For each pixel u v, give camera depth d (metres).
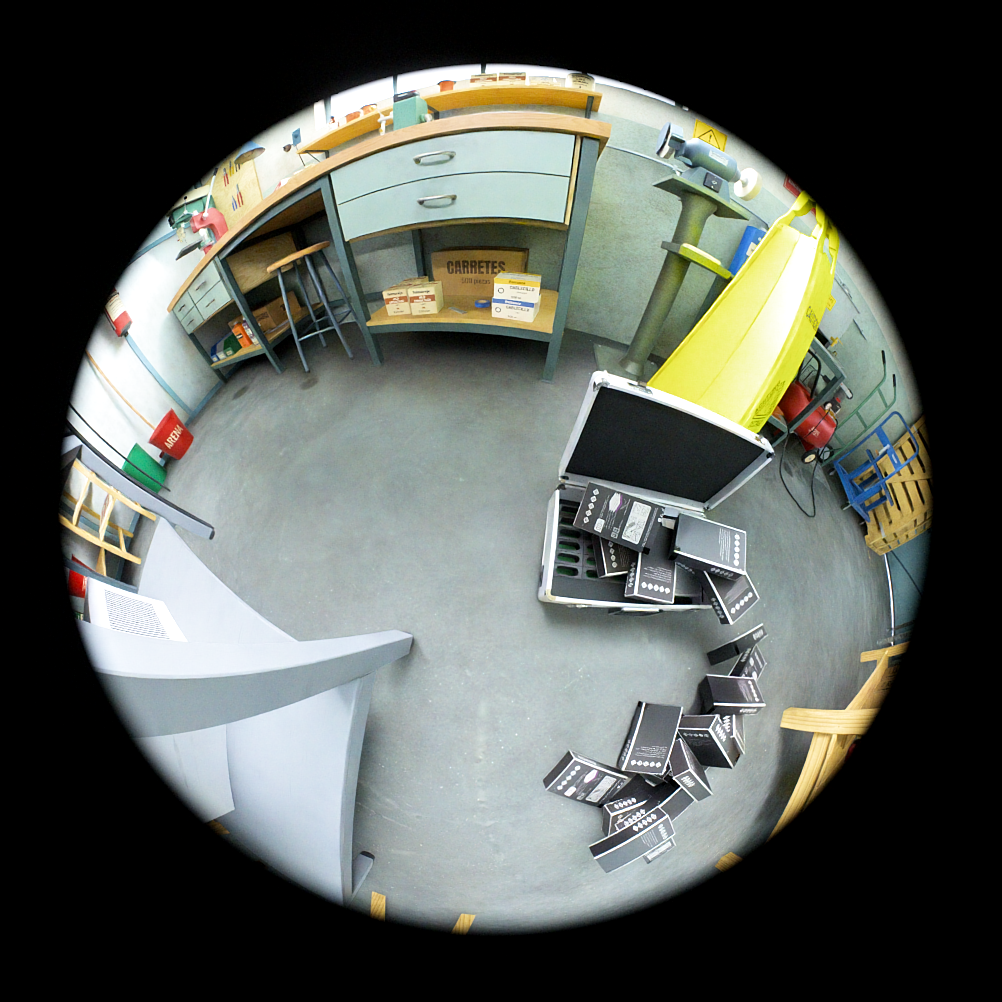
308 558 0.517
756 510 0.621
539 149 0.155
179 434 0.636
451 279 0.751
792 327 0.158
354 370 0.910
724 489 0.433
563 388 0.842
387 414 0.757
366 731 0.334
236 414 0.829
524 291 0.582
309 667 0.142
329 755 0.161
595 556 0.505
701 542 0.372
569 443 0.458
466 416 0.751
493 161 0.200
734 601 0.318
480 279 0.741
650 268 0.676
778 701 0.268
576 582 0.482
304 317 0.960
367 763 0.290
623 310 0.937
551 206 0.302
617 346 1.082
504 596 0.504
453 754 0.328
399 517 0.583
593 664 0.430
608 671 0.420
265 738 0.144
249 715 0.066
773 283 0.146
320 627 0.440
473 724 0.367
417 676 0.413
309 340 1.175
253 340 0.758
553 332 0.666
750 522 0.596
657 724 0.303
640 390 0.299
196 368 0.766
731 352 0.340
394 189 0.261
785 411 0.706
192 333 0.565
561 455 0.686
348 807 0.127
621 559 0.463
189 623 0.197
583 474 0.520
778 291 0.146
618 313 0.963
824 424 0.544
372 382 0.854
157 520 0.494
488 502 0.610
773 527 0.586
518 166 0.209
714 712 0.274
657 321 0.665
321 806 0.103
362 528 0.565
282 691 0.104
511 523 0.585
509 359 0.928
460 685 0.410
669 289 0.531
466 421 0.740
